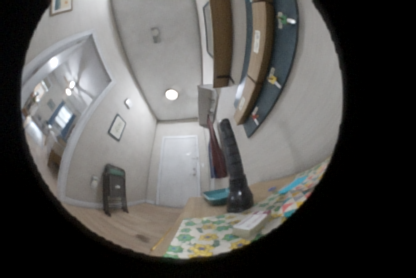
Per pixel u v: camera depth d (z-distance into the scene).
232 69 0.532
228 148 0.168
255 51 0.220
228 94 0.663
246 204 0.054
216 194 0.201
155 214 0.667
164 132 2.831
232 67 0.526
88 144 0.667
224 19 0.360
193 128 2.798
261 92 0.270
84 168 0.447
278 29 0.111
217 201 0.114
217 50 0.490
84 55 1.474
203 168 1.837
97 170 0.627
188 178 1.693
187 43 1.568
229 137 0.185
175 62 1.834
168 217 0.621
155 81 2.145
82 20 0.440
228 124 0.212
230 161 0.145
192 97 2.459
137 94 2.133
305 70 0.070
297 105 0.109
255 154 0.291
